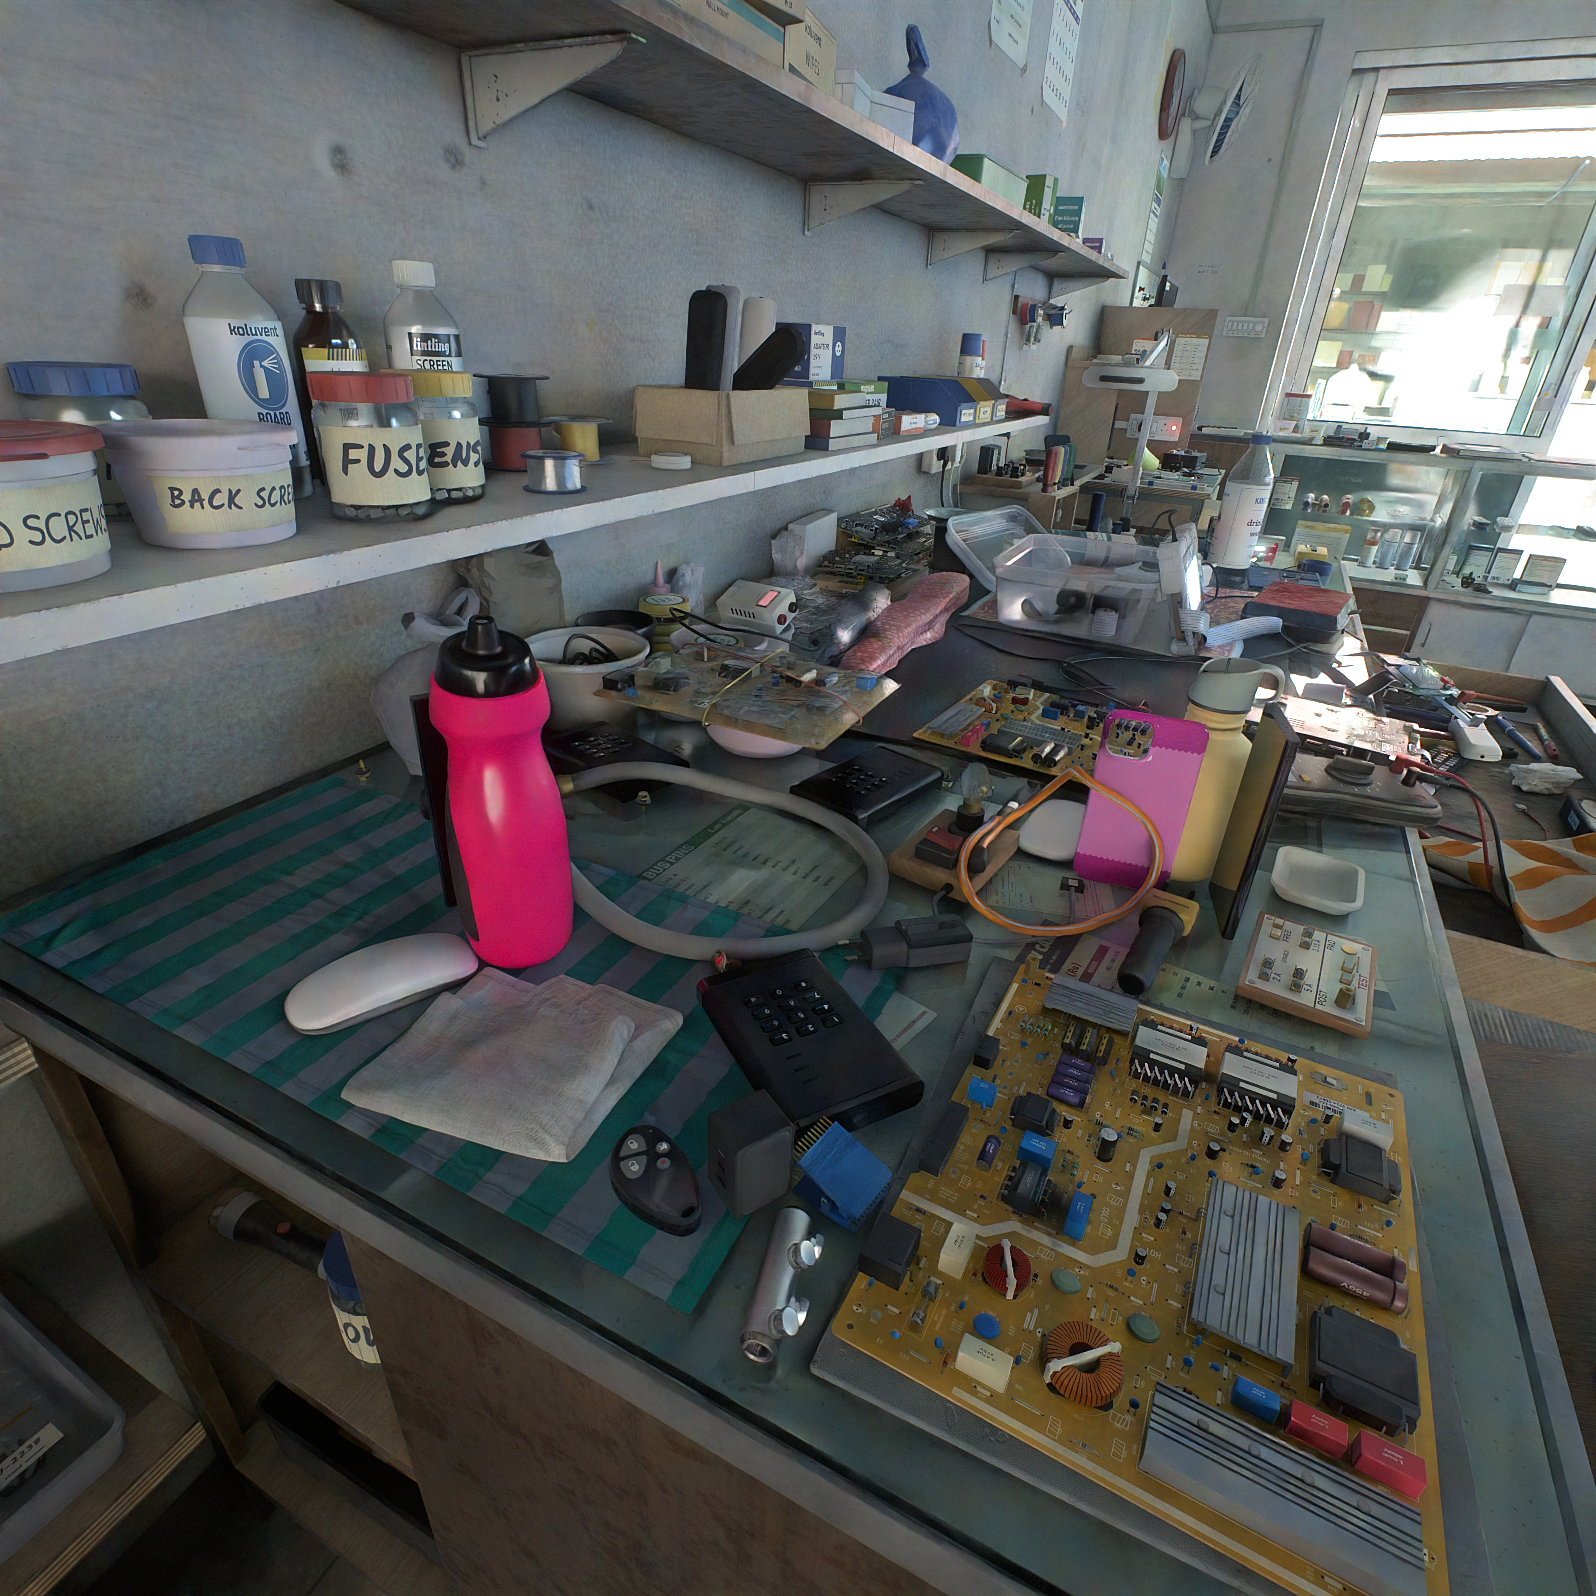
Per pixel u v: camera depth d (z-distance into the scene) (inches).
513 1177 17.54
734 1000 21.29
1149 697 43.98
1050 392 122.31
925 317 75.43
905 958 23.86
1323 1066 21.02
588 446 36.74
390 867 27.23
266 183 26.63
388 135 29.63
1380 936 27.32
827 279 58.68
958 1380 14.22
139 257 24.22
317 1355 27.92
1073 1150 18.44
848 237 59.85
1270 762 24.15
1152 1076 20.11
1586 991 28.55
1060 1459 13.27
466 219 33.09
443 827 24.31
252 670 29.95
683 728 39.12
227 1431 35.13
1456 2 153.41
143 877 26.08
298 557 20.39
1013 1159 18.16
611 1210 16.98
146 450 19.08
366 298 30.34
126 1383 24.76
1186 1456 13.02
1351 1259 16.10
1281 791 23.67
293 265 27.91
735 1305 15.93
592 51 29.40
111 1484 22.62
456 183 32.35
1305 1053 21.58
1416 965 26.07
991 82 75.79
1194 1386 14.31
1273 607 54.40
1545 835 40.27
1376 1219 17.30
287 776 32.09
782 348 38.92
